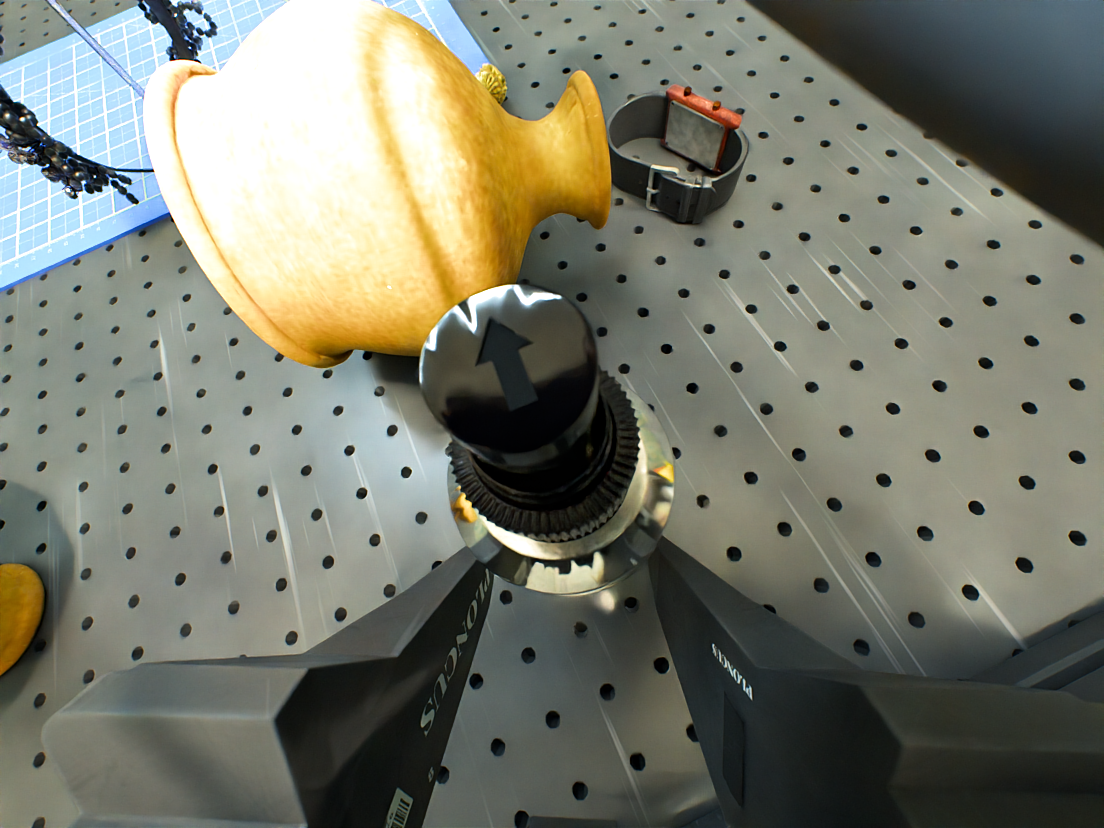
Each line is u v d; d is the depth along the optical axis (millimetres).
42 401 251
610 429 51
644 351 213
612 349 216
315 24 112
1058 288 198
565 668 171
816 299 211
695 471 190
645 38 291
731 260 224
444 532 195
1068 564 162
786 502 181
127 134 324
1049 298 197
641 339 216
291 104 111
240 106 116
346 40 113
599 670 169
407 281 133
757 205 234
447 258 136
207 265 126
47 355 262
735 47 277
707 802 152
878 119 243
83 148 325
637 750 159
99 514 221
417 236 127
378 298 136
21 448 241
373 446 214
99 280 279
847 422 189
